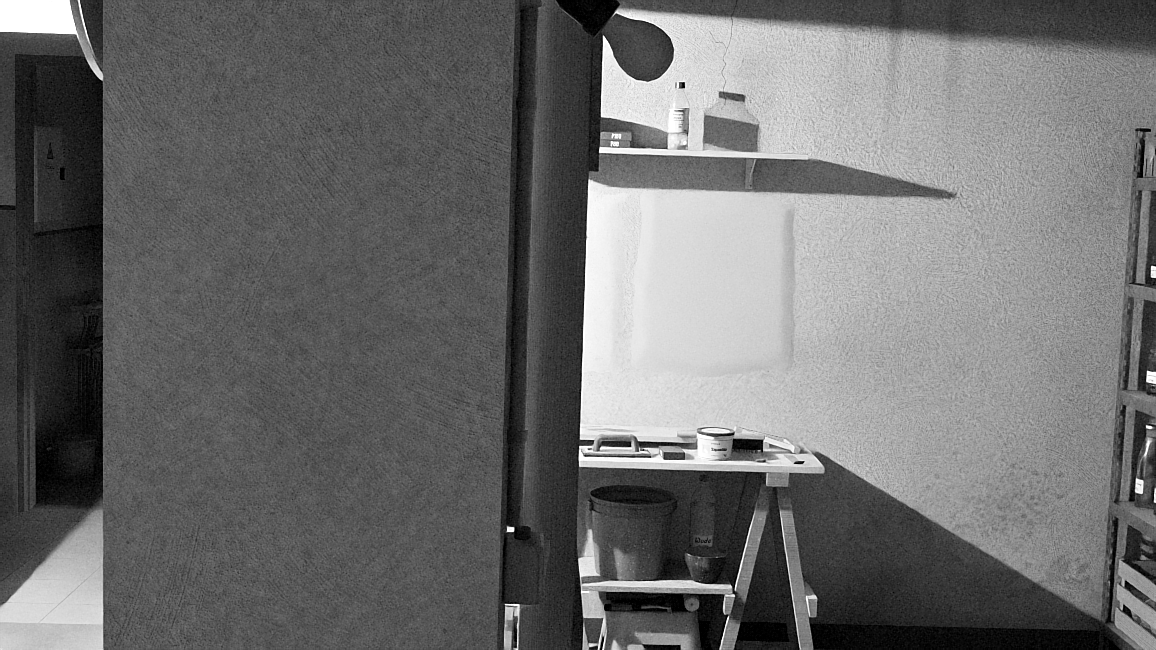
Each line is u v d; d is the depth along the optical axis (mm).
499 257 1408
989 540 5078
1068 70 4916
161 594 1435
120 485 1423
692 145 4914
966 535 5074
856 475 5044
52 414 7466
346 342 1413
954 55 4903
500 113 1394
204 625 1439
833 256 4963
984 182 4949
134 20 1377
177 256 1401
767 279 4961
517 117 1674
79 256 7825
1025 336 5007
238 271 1404
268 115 1389
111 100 1384
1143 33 4909
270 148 1392
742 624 5089
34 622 5112
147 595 1434
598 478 5024
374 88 1389
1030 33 4901
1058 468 5057
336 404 1419
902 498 5056
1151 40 4912
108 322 1406
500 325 1415
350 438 1423
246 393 1416
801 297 4975
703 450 4636
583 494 5029
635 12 4864
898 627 5102
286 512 1429
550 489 1844
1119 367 4997
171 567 1432
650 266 4947
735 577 5071
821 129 4918
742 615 5086
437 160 1397
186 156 1391
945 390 5020
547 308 1820
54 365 7474
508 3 1383
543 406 1833
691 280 4955
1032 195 4957
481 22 1385
